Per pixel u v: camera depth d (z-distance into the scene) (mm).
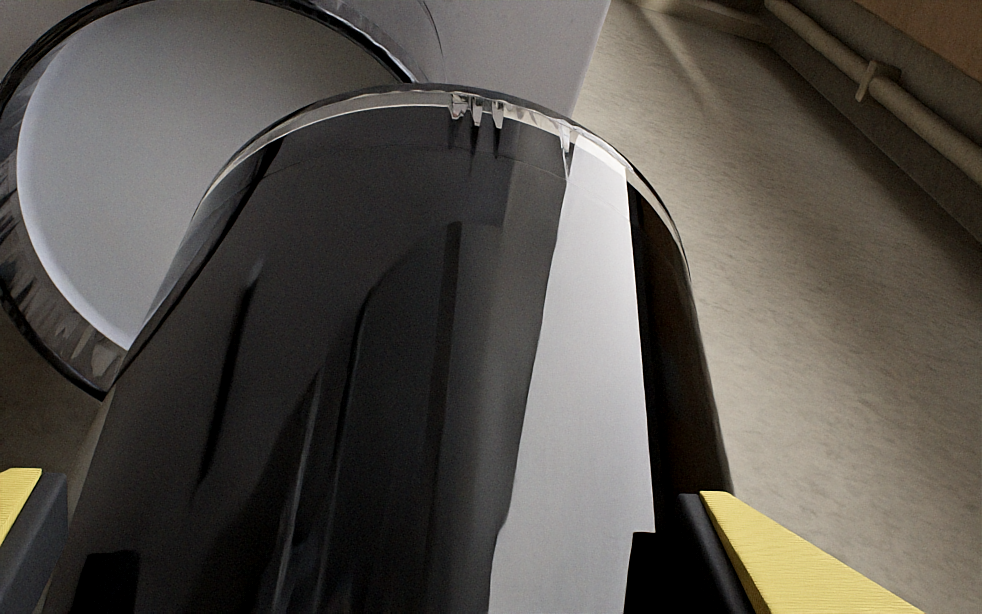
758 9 1119
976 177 643
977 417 430
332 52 199
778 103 843
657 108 717
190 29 196
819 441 373
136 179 206
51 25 276
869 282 534
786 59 1021
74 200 207
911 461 380
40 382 278
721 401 378
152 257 212
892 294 529
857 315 490
